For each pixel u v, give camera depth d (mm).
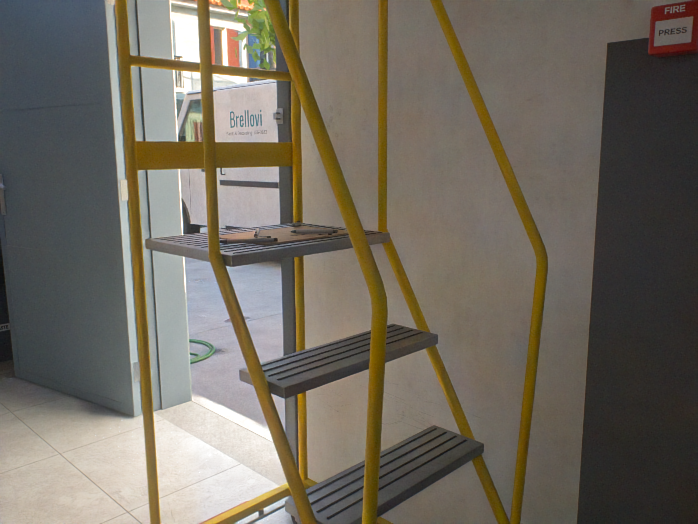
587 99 1312
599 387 1375
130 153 1477
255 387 1221
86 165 2798
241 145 1722
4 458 2515
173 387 3006
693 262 1208
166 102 2805
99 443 2640
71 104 2785
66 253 2979
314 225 1767
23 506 2171
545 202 1409
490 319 1553
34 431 2759
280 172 2035
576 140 1340
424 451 1448
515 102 1429
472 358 1607
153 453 1614
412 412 1779
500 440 1578
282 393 1207
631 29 1233
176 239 1499
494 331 1549
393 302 1776
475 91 1387
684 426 1259
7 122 3089
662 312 1260
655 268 1259
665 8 1143
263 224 6398
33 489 2280
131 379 2850
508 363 1532
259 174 6338
